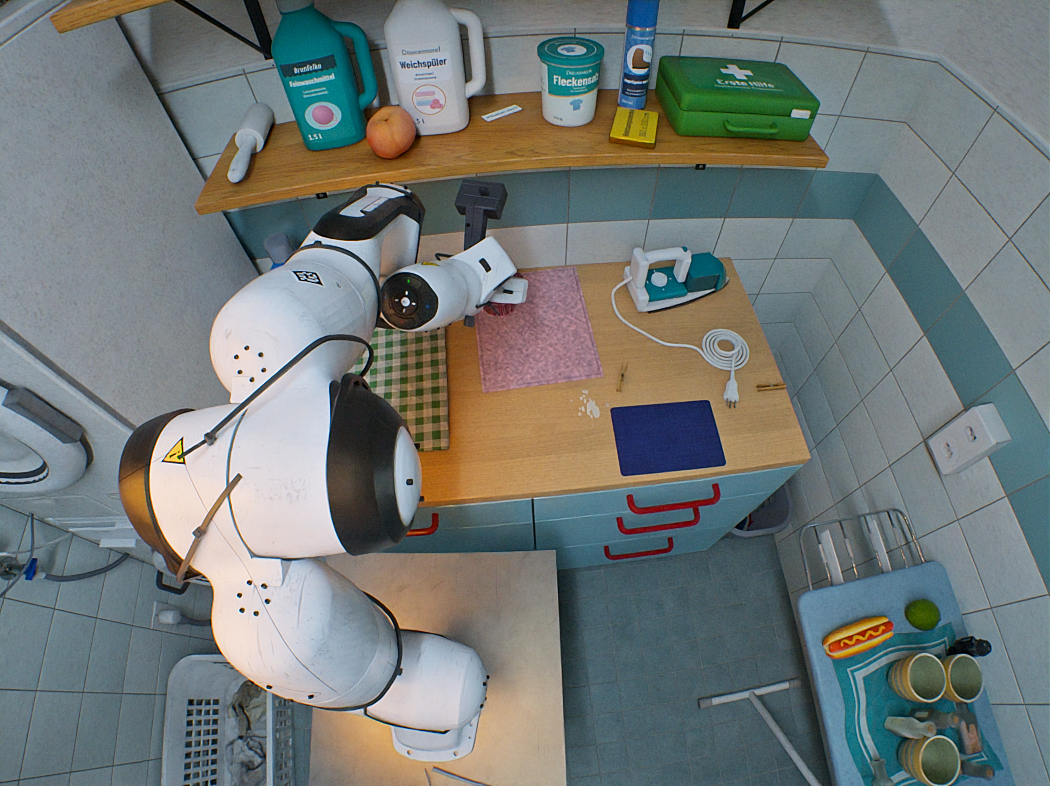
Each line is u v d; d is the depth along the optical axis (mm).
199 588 1585
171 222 769
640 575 1755
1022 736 705
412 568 911
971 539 873
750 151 758
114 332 627
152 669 1259
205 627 1574
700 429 1028
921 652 806
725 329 1158
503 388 1083
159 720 1233
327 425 297
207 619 1595
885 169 1029
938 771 655
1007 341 765
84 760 934
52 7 468
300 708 1507
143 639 1251
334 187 738
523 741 753
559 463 997
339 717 768
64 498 836
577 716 1511
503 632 851
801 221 1193
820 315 1411
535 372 1103
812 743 1417
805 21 755
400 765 730
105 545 1062
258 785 1306
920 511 1033
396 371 1108
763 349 1136
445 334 1166
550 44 717
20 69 435
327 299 355
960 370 891
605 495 1022
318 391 316
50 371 505
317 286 354
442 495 965
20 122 445
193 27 662
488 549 1317
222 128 827
